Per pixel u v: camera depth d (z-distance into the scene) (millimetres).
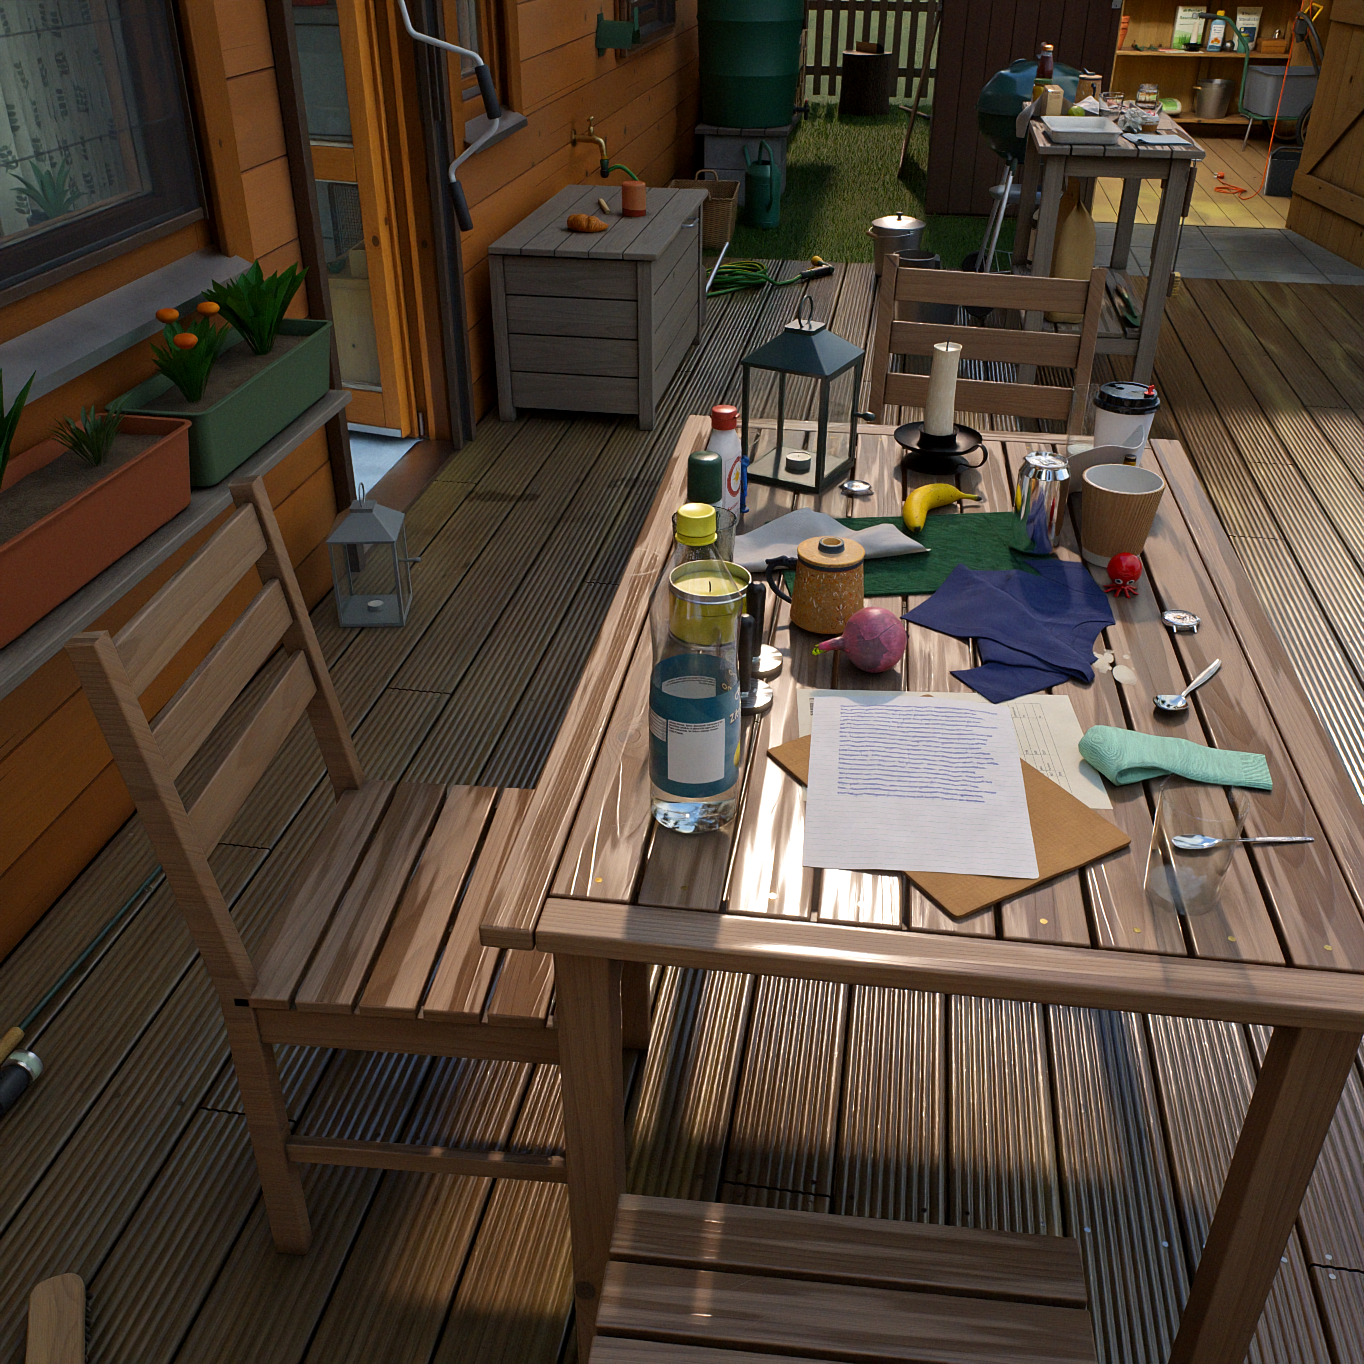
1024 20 6595
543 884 1175
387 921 1566
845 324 5324
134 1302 1626
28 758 2167
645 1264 1175
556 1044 1454
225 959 1428
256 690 2872
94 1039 1997
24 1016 2038
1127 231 4918
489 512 3702
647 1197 1234
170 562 2545
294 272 2591
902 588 1668
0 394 1812
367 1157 1584
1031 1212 1744
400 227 3880
